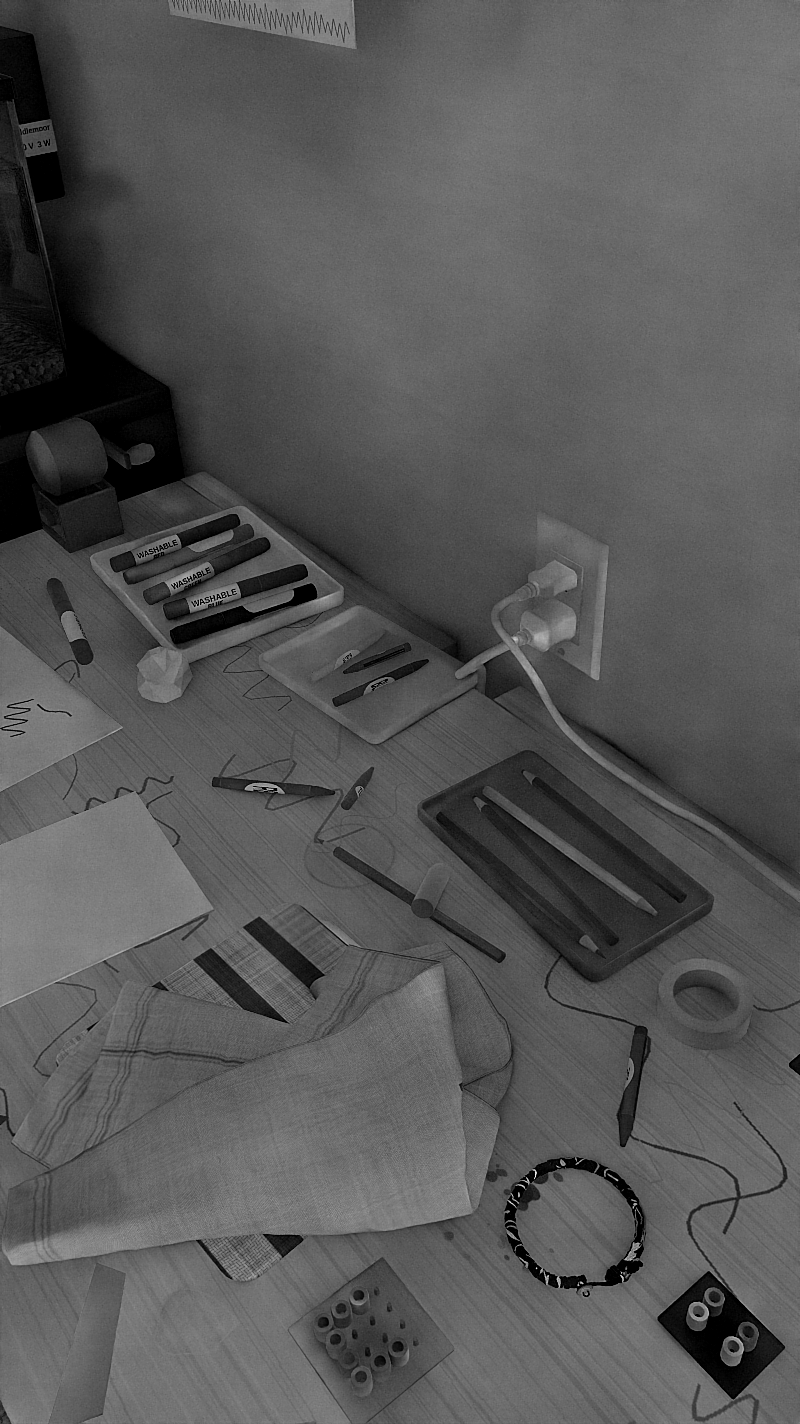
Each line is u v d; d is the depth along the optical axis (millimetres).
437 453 944
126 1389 549
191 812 859
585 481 816
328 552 1159
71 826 850
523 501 880
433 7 749
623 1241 595
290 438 1127
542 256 762
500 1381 545
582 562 845
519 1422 531
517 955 742
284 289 1028
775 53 578
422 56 775
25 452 1208
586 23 660
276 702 958
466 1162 616
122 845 832
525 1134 644
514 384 835
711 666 790
